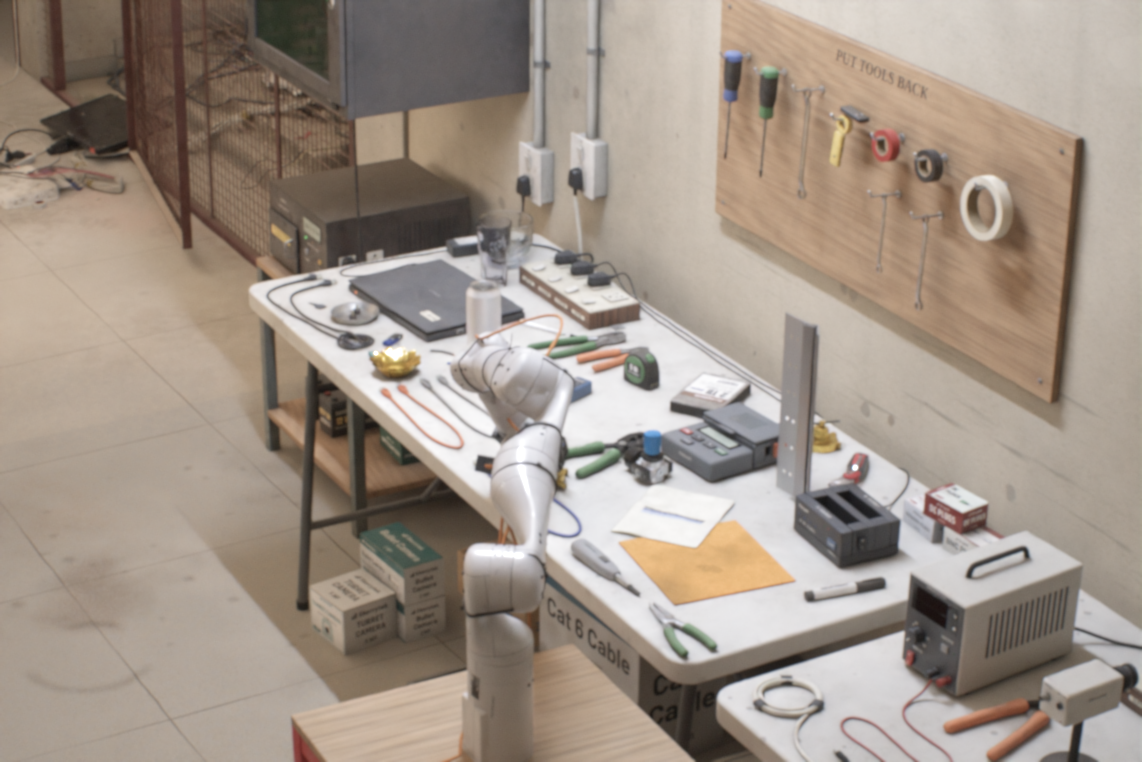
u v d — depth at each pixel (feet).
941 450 13.028
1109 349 11.517
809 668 11.122
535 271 15.561
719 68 14.298
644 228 15.569
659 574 11.965
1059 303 11.711
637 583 11.897
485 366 11.539
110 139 25.585
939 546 12.279
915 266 12.786
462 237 17.643
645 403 13.941
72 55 28.531
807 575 11.983
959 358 12.696
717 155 14.421
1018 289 11.995
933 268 12.638
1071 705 9.894
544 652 11.293
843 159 13.196
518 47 16.451
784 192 13.826
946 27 12.162
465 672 11.112
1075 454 11.938
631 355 14.112
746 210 14.253
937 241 12.552
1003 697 10.863
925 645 10.936
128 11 24.391
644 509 12.609
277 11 17.335
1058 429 12.027
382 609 15.889
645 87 15.163
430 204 17.386
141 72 24.745
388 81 16.032
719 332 14.972
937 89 12.255
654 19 14.874
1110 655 11.213
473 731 10.318
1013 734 10.460
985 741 10.508
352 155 19.734
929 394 13.024
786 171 13.758
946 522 12.181
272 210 17.904
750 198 14.182
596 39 15.520
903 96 12.545
